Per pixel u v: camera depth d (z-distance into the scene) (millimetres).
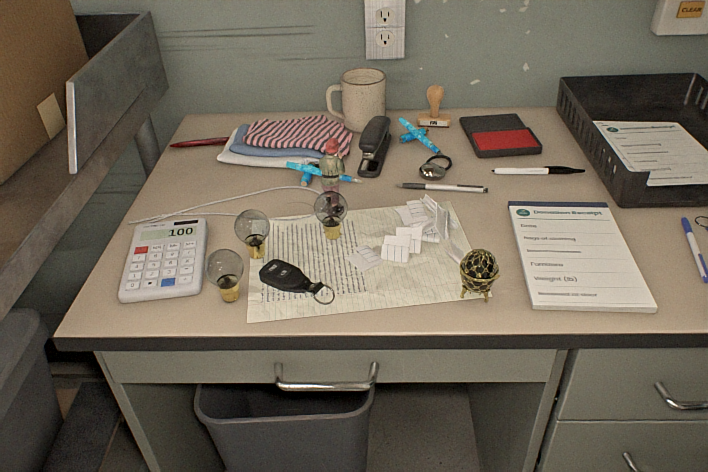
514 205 820
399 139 1001
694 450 792
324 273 729
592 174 898
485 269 638
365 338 647
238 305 688
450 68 1066
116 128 873
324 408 1240
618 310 655
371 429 1407
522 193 862
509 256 744
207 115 1120
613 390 715
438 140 1005
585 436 777
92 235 1331
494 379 707
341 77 1003
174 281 706
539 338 641
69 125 754
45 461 1215
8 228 661
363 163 932
